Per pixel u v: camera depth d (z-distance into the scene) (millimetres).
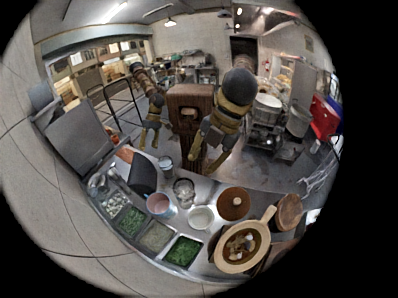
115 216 348
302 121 581
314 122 772
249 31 1479
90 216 274
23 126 179
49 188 172
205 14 2411
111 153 825
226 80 162
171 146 1934
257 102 1093
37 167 174
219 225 285
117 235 255
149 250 223
